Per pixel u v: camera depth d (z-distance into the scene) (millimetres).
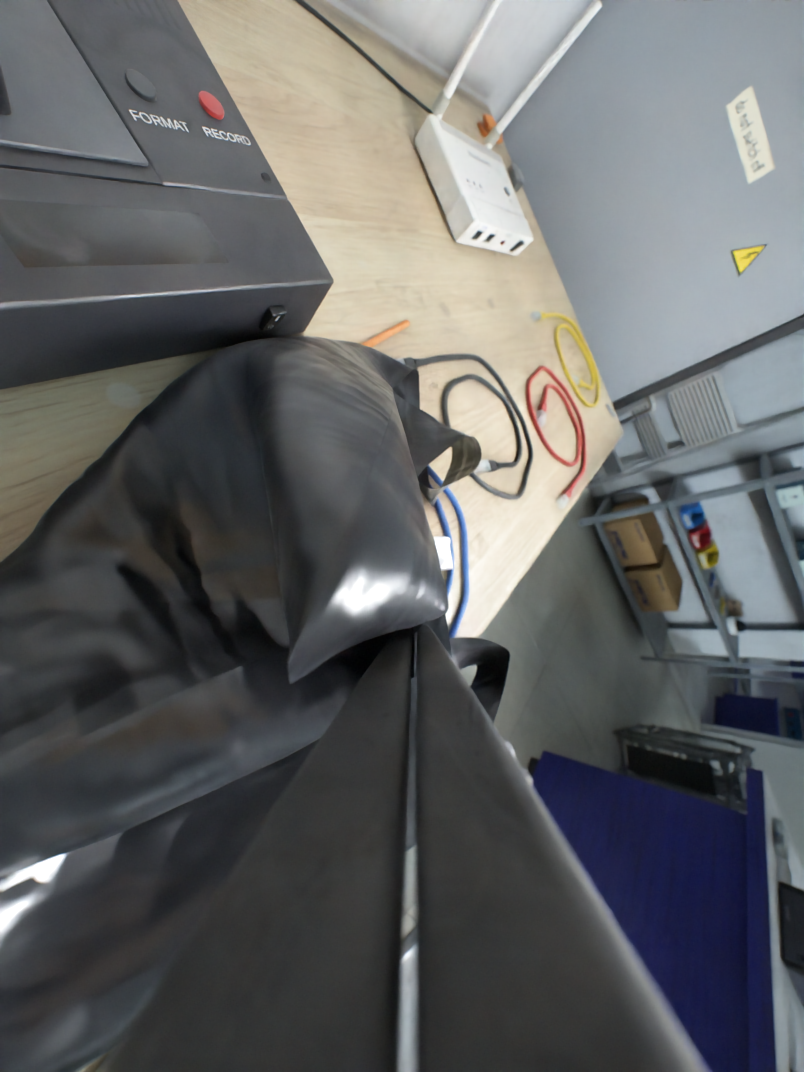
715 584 2164
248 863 50
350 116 335
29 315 122
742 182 496
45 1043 96
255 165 189
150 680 107
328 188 296
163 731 98
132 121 152
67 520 132
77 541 130
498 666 294
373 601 93
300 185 277
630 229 588
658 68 494
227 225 171
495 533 348
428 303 354
